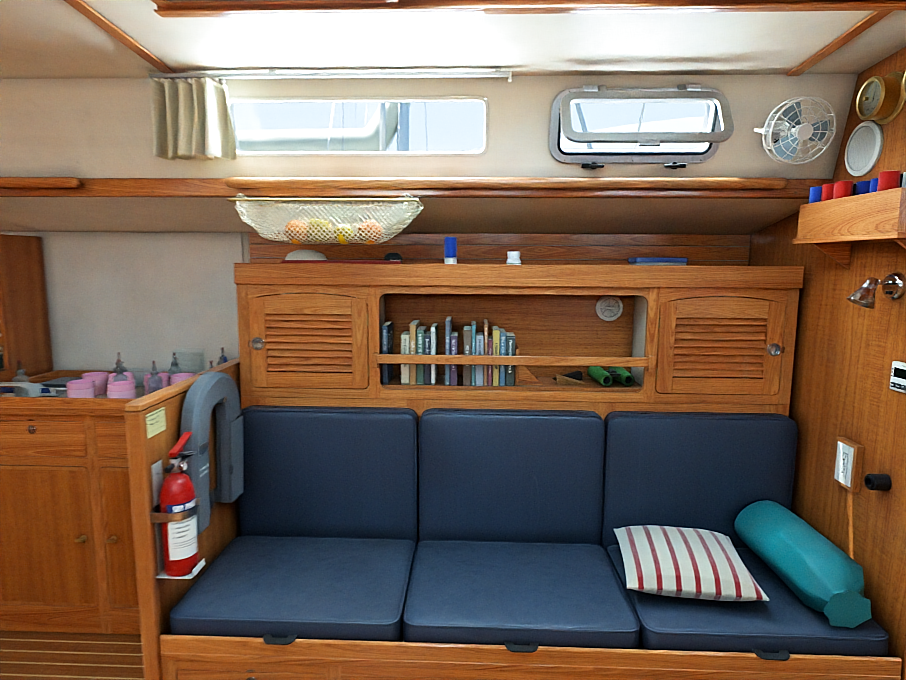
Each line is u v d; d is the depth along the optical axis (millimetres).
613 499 1948
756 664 1457
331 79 1721
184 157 1746
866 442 1610
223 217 2137
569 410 1976
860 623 1474
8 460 2030
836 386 1745
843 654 1461
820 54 1514
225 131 1722
